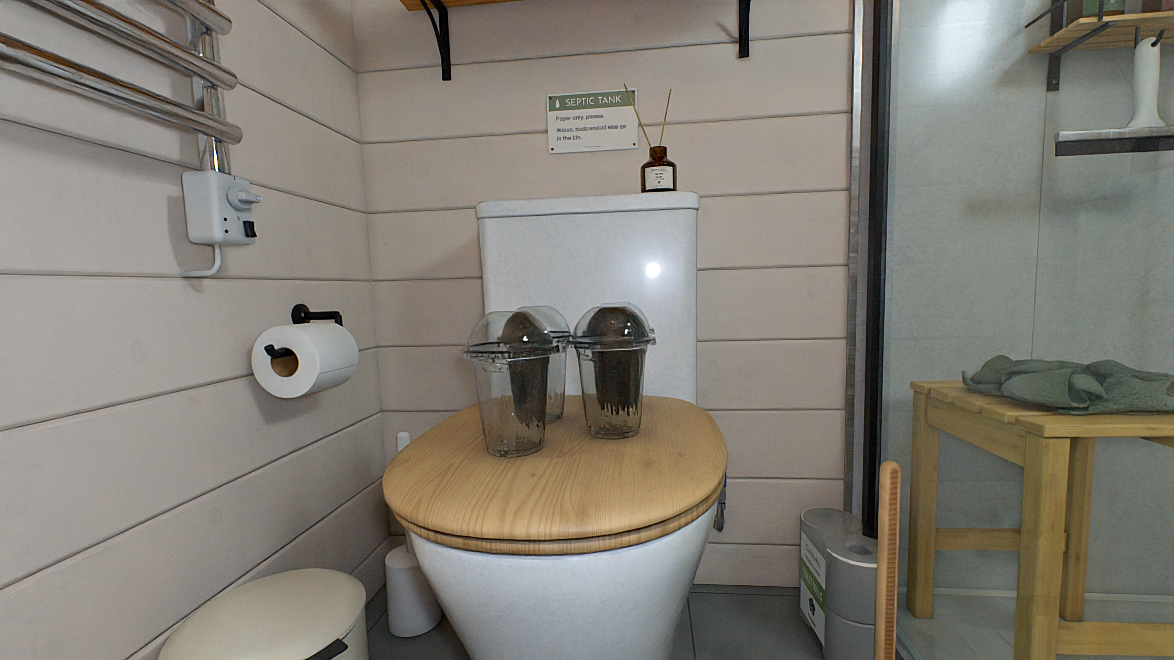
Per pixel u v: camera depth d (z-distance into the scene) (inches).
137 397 22.49
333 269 36.71
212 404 26.33
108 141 21.47
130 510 22.11
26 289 18.54
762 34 36.69
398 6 39.29
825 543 32.48
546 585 16.17
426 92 39.70
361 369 40.02
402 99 39.96
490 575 16.36
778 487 39.92
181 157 24.82
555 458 19.38
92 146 20.88
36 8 19.03
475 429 23.94
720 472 18.73
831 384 38.65
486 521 15.12
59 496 19.47
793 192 37.74
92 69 17.44
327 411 35.71
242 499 28.10
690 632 35.67
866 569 29.86
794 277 38.14
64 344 19.71
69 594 19.70
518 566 16.10
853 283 37.35
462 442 21.95
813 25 36.26
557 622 16.84
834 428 38.98
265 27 30.51
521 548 15.47
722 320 39.05
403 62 39.68
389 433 43.02
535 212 32.38
